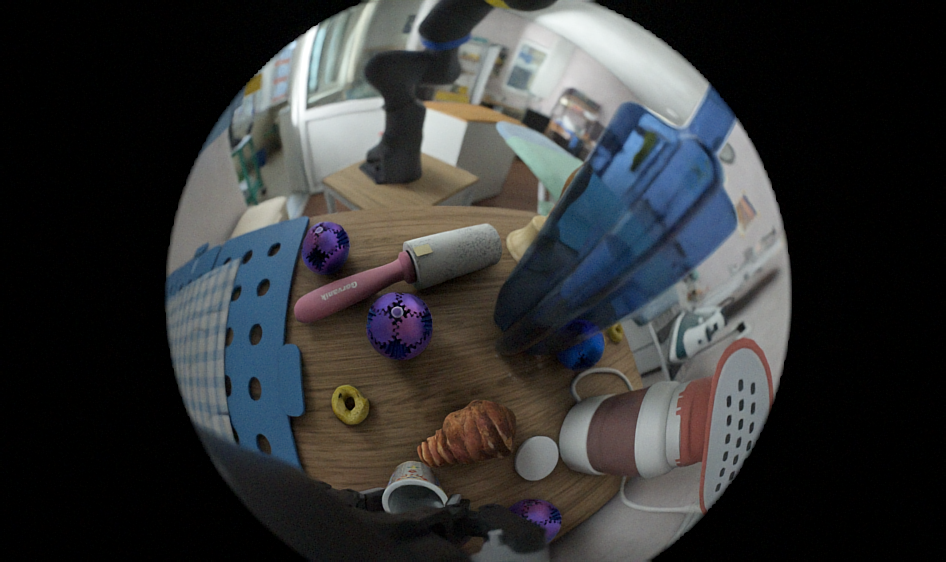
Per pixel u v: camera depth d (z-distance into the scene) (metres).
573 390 0.198
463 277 0.247
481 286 0.248
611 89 2.122
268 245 0.173
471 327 0.218
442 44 0.171
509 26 1.051
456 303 0.227
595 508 0.130
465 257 0.208
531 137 0.732
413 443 0.145
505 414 0.136
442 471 0.137
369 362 0.169
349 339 0.173
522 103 2.664
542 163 0.520
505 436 0.126
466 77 2.028
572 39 1.084
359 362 0.166
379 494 0.084
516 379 0.203
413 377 0.176
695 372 0.350
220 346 0.088
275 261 0.169
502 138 1.262
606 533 0.079
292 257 0.180
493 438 0.121
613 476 0.158
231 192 0.301
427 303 0.217
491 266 0.268
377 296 0.203
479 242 0.214
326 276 0.194
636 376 0.250
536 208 2.030
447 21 0.106
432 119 1.036
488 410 0.133
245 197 0.799
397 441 0.142
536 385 0.205
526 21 0.902
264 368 0.115
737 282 0.307
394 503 0.084
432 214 0.287
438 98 2.129
